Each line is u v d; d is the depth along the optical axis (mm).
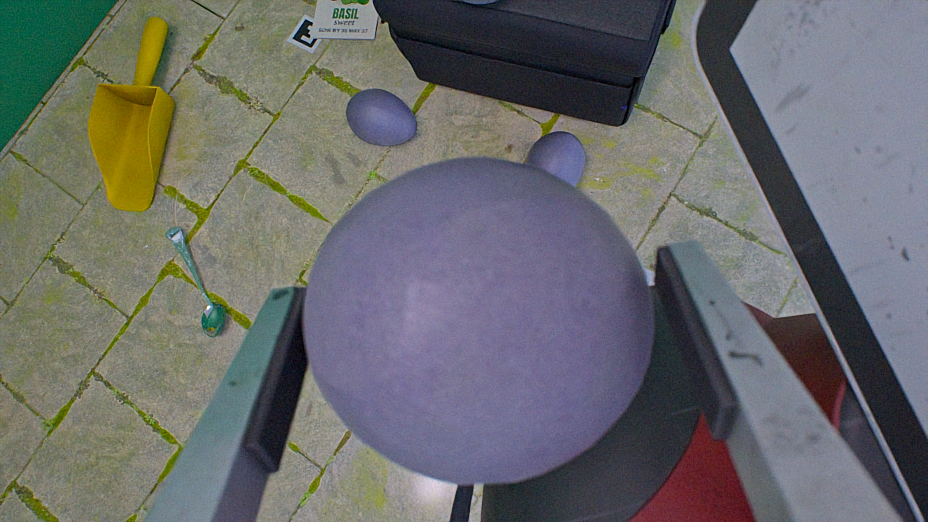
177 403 582
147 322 607
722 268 530
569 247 77
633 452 159
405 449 78
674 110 569
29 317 630
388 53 632
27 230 654
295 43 653
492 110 599
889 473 124
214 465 72
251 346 88
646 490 152
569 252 77
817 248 121
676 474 154
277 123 635
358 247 76
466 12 441
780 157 123
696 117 564
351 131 619
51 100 689
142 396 590
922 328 98
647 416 167
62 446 591
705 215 543
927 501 114
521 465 81
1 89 646
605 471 158
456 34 466
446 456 77
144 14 695
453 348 70
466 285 71
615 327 79
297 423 559
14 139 685
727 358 72
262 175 624
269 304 95
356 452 545
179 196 634
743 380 69
